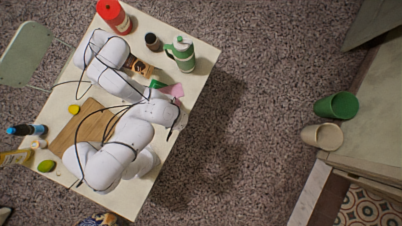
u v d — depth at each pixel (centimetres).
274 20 180.0
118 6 86.6
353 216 168.1
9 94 177.3
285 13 180.4
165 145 97.8
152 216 169.2
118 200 96.2
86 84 100.1
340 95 157.6
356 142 140.4
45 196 171.1
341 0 180.7
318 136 172.4
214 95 175.8
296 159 171.5
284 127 173.5
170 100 76.8
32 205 170.8
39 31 106.6
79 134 96.7
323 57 177.4
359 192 169.3
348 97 154.0
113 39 60.5
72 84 100.2
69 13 181.9
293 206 168.9
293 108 174.5
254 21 180.1
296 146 172.3
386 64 151.6
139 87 64.5
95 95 99.7
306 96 175.1
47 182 171.9
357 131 144.4
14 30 181.1
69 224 169.4
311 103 174.7
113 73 57.3
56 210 170.3
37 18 181.7
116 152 45.7
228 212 169.0
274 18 180.2
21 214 170.4
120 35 101.2
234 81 176.6
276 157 171.8
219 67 177.5
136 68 90.4
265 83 176.2
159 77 100.1
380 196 163.0
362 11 172.3
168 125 59.9
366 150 130.0
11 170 172.8
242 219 168.5
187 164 172.0
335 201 169.0
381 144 122.7
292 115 174.1
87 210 170.0
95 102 97.7
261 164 171.5
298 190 169.8
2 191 171.8
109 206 96.0
